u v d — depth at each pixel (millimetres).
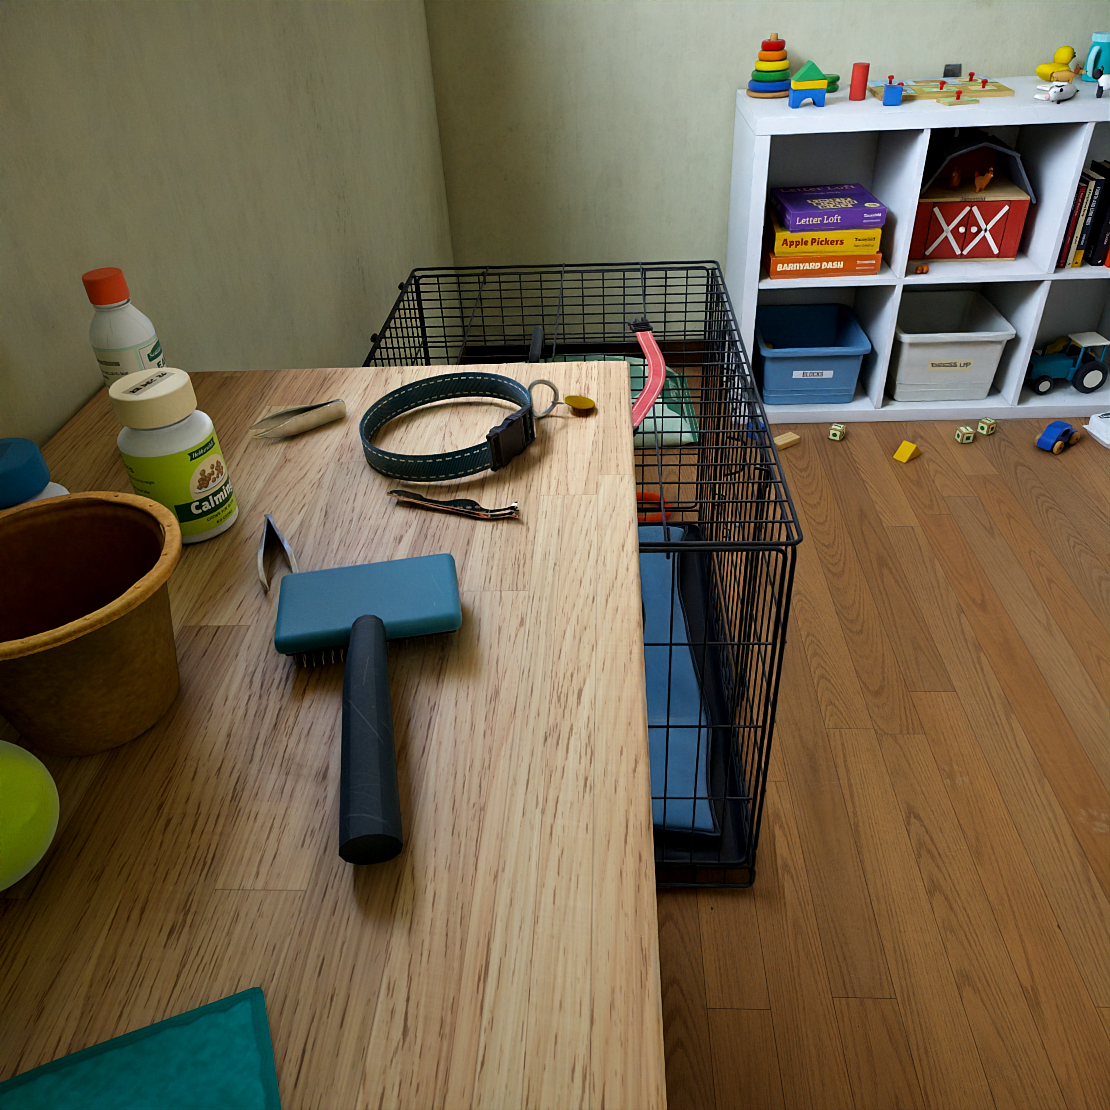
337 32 1534
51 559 475
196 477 570
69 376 765
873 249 2209
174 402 547
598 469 645
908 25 2242
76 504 470
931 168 2212
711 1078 1117
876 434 2398
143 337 646
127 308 640
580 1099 307
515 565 557
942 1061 1120
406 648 496
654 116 2390
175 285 953
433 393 736
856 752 1525
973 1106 1078
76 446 713
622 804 406
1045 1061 1115
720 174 2467
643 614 672
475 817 404
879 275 2251
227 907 374
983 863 1342
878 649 1727
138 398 537
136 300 874
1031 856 1348
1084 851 1350
